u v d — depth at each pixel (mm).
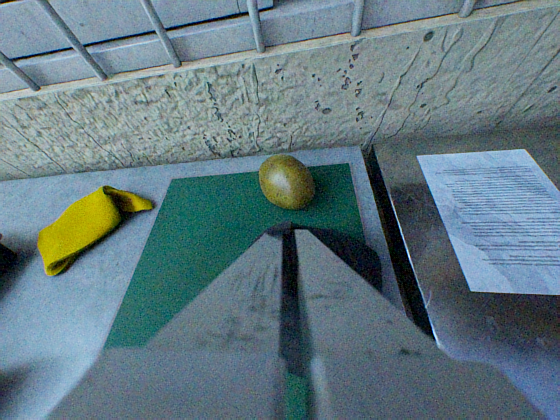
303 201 262
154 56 293
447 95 306
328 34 267
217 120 350
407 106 321
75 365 243
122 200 360
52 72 314
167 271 286
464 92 302
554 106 317
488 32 244
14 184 461
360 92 305
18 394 236
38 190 436
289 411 190
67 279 307
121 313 264
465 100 312
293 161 267
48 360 250
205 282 269
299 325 135
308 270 62
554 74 280
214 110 334
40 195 426
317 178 334
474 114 330
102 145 402
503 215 260
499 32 244
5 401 234
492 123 343
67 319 274
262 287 53
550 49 257
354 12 238
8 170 471
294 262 73
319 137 374
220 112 337
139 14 275
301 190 256
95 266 312
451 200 281
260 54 273
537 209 257
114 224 335
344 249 164
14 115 352
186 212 337
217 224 315
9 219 400
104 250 326
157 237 319
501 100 311
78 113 345
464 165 308
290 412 190
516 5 236
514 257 232
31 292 305
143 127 365
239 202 332
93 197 333
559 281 215
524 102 312
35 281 314
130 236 333
